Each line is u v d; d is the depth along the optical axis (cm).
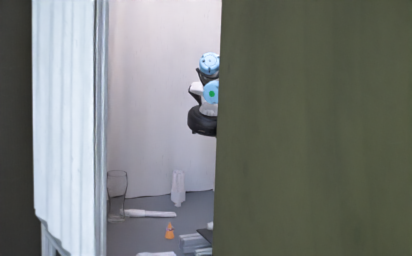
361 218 164.8
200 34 352.6
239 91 203.8
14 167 355.6
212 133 341.0
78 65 288.9
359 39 161.6
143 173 358.1
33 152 356.7
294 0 180.3
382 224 159.1
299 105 181.4
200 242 316.3
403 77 151.1
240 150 205.3
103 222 288.9
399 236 155.0
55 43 305.7
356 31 162.2
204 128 340.3
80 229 298.4
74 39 288.5
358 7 161.1
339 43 167.3
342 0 165.4
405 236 153.4
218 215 217.7
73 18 287.6
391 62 153.7
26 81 349.5
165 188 361.7
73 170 299.2
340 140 169.2
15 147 354.0
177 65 352.4
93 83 280.2
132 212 340.5
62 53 300.9
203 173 365.5
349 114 166.0
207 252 306.2
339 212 171.1
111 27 339.9
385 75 155.5
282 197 189.9
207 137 362.8
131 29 342.8
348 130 166.7
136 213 340.5
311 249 181.0
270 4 188.8
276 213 192.6
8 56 345.1
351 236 168.0
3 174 354.9
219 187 216.2
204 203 355.5
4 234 360.5
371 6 157.6
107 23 274.8
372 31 157.9
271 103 191.4
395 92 153.3
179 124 358.4
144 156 356.6
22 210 360.6
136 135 352.9
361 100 162.4
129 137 352.1
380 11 155.4
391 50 153.5
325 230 175.9
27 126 353.6
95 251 290.4
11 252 363.0
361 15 160.5
